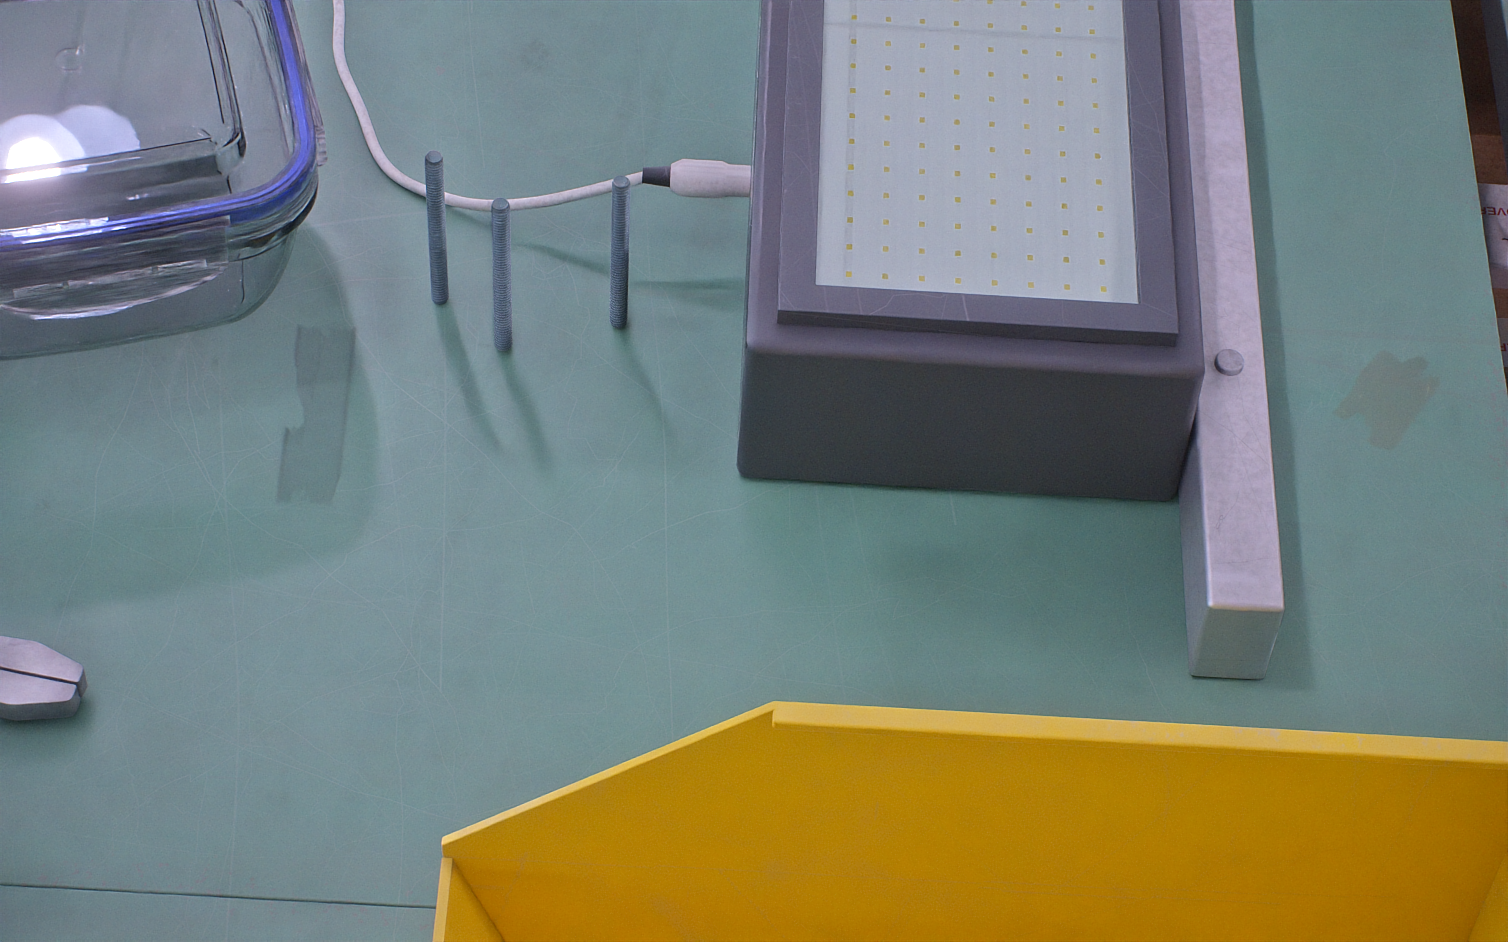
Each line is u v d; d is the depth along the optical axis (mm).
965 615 1050
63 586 1037
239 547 1050
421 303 1120
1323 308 1142
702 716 1019
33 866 972
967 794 871
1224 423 1054
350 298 1120
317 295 1120
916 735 842
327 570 1047
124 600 1035
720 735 852
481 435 1085
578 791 876
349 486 1068
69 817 983
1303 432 1106
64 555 1044
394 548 1054
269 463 1073
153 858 976
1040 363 1028
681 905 921
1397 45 1228
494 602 1042
